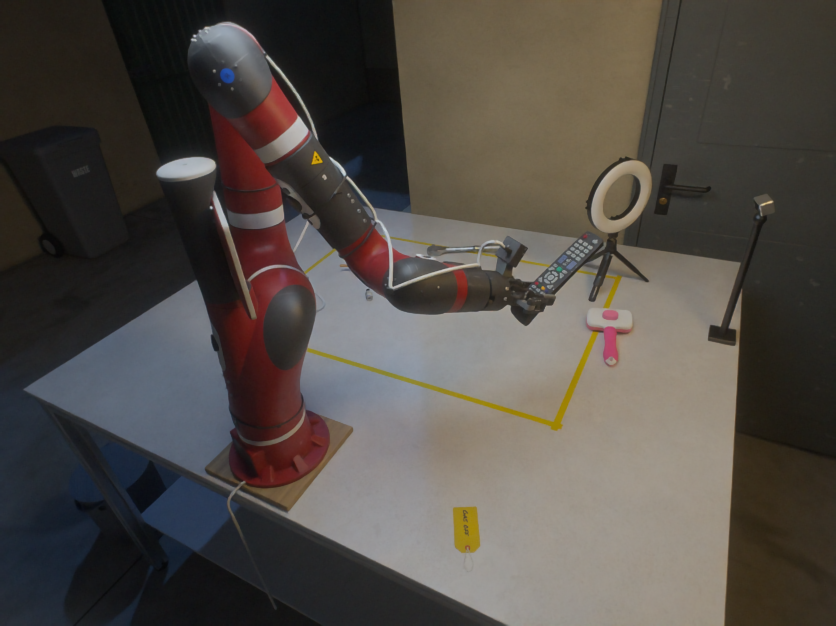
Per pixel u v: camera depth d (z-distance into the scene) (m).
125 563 1.861
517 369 1.268
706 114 1.587
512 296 0.939
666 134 1.670
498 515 0.946
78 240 3.793
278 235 1.023
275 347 0.890
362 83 7.305
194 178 0.732
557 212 1.997
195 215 0.758
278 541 1.629
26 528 2.012
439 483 1.013
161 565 1.816
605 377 1.222
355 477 1.039
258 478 1.024
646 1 1.516
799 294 1.742
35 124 3.862
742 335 1.908
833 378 1.840
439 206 2.230
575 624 0.786
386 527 0.943
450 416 1.156
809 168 1.544
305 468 1.035
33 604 1.762
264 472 1.021
